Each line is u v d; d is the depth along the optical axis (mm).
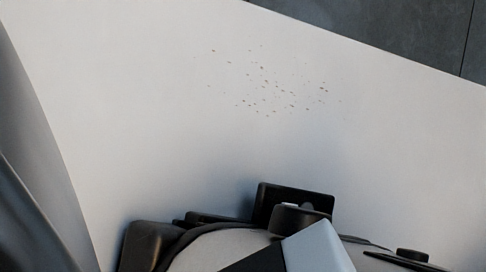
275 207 351
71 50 357
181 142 394
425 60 1804
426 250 506
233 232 358
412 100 486
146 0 376
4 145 63
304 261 76
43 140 80
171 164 392
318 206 417
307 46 435
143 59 378
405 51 1764
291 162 436
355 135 461
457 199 518
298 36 430
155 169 387
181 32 389
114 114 372
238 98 411
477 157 526
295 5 1576
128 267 363
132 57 375
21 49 344
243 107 414
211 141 404
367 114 465
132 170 380
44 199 69
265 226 383
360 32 1682
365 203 471
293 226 341
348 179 461
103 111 368
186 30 390
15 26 341
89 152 366
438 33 1820
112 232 377
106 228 375
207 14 396
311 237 79
